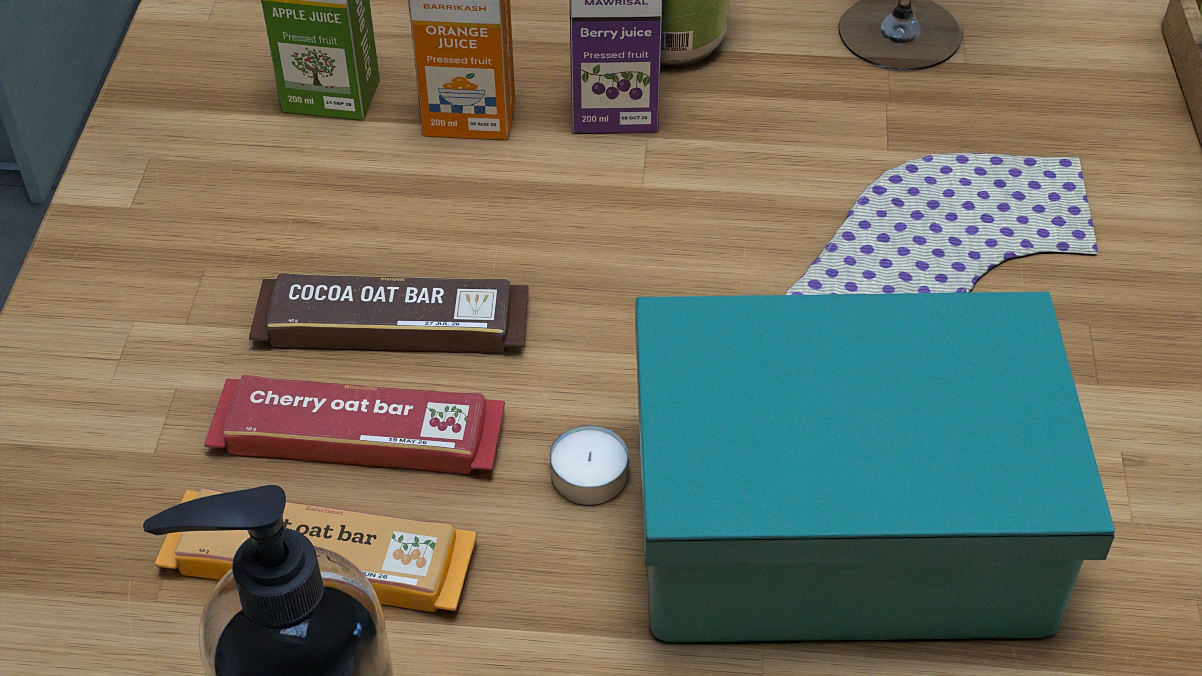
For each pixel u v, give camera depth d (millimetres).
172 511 574
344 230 924
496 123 965
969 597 719
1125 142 970
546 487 804
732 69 1017
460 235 921
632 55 935
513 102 990
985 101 995
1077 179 945
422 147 970
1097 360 858
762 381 732
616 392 844
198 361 860
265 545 583
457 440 801
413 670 737
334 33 940
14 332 874
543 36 1039
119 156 966
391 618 755
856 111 990
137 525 790
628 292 891
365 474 810
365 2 958
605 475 794
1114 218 928
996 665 738
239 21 1050
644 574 770
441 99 954
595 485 790
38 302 888
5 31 2109
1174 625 751
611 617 755
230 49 1032
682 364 739
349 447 803
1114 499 798
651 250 912
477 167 958
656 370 737
